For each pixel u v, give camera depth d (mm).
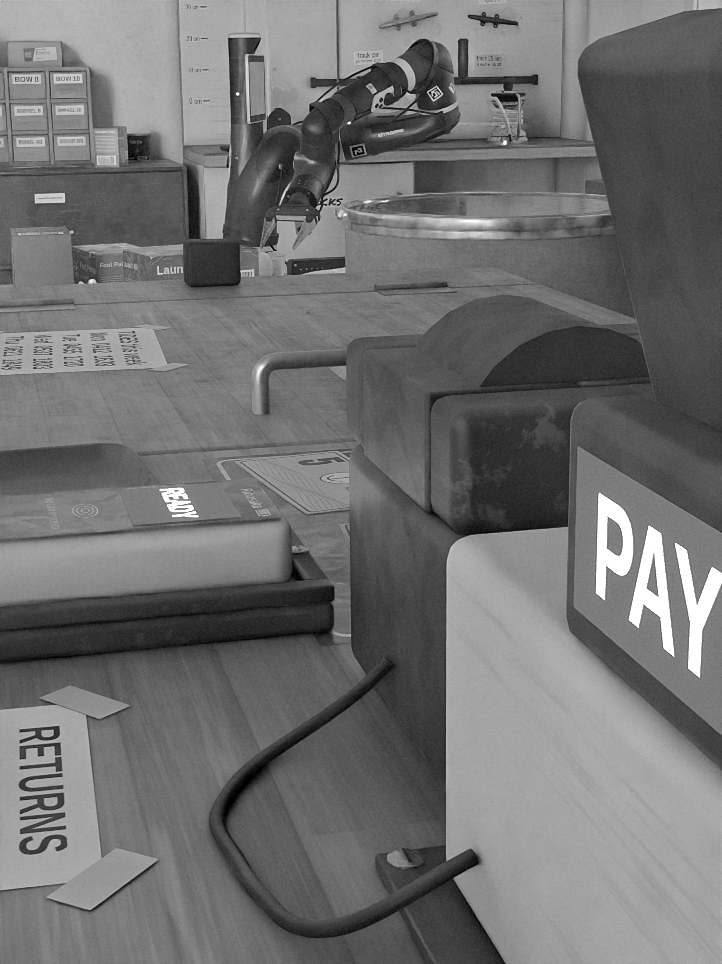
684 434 307
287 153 3931
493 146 5092
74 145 5057
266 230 3758
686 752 300
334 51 5370
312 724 561
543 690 366
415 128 4080
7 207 4813
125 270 3325
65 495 719
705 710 286
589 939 348
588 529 335
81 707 603
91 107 5046
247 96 3832
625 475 314
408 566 535
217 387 1207
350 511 615
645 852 314
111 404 1150
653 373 394
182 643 665
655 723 314
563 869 361
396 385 534
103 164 4901
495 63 5511
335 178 5015
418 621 528
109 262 3416
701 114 317
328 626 679
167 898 465
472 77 5491
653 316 380
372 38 5390
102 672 640
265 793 532
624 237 381
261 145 3947
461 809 439
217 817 503
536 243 2684
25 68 4971
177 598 661
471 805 429
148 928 449
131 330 1470
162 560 669
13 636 647
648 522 304
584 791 344
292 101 5377
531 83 5547
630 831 320
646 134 347
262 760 547
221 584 678
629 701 325
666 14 4963
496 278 1802
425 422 503
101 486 909
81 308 1612
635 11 5187
